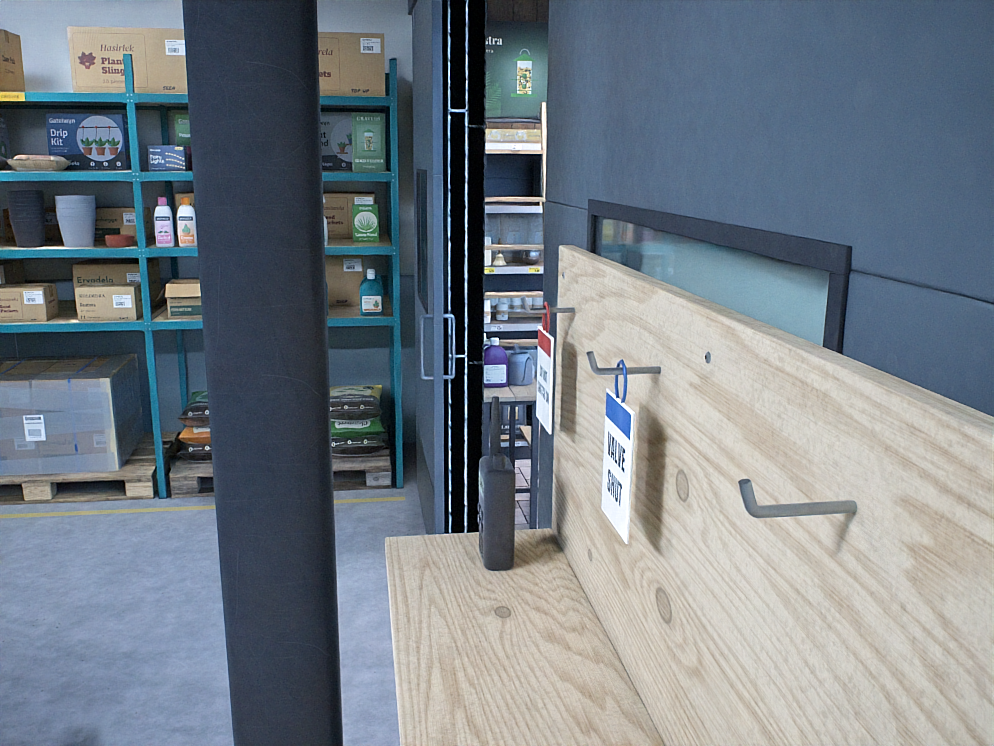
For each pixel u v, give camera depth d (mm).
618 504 669
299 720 1151
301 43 959
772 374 479
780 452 472
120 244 4466
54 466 4721
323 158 4864
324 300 1085
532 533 1046
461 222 3586
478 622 843
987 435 314
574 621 847
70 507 4627
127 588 3767
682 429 618
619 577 781
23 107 4906
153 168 4419
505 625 838
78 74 4303
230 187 982
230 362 1028
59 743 2832
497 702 719
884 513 378
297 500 1080
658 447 669
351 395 5112
